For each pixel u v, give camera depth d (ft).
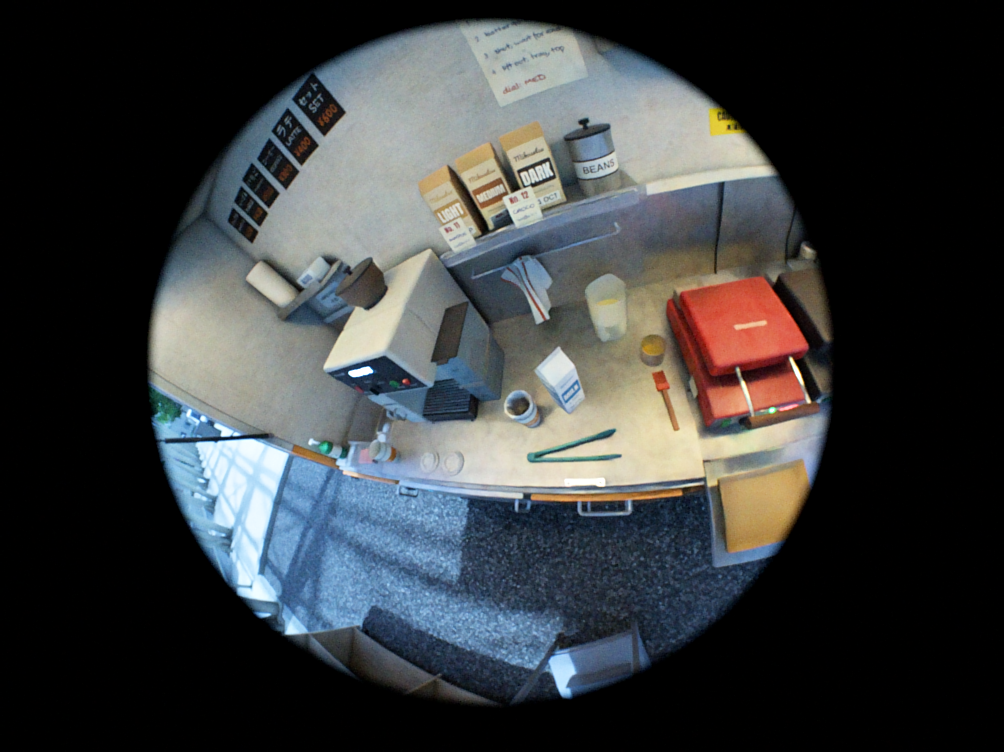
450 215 1.811
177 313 1.643
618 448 1.821
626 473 1.690
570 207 1.452
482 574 4.055
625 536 3.416
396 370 1.863
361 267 2.010
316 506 7.236
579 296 2.806
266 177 1.658
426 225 2.233
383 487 6.386
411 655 3.380
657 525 3.264
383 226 2.252
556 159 1.611
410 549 4.993
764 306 1.246
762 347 1.151
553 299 2.900
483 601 3.717
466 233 1.689
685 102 0.986
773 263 1.772
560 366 1.741
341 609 4.590
